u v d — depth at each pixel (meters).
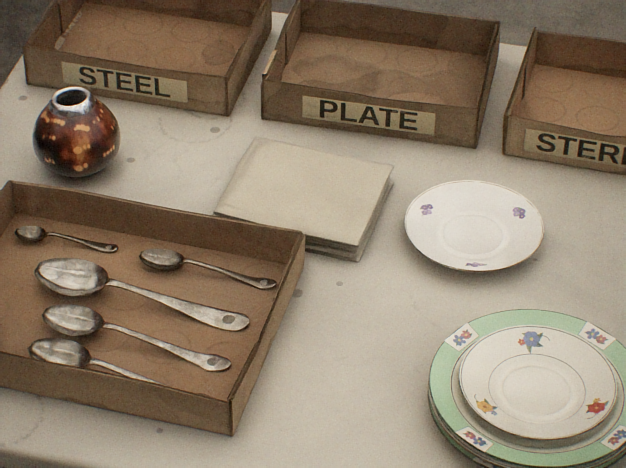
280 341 1.614
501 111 1.899
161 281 1.673
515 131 1.812
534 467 1.445
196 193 1.785
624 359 1.546
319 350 1.605
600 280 1.682
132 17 2.035
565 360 1.548
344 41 1.998
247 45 1.914
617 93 1.919
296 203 1.733
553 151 1.812
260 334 1.559
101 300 1.652
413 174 1.811
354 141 1.855
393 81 1.936
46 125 1.760
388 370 1.585
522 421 1.491
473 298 1.662
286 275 1.629
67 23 2.015
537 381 1.535
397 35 1.985
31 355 1.574
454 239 1.721
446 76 1.944
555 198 1.781
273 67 1.879
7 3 3.409
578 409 1.503
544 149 1.814
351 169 1.777
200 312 1.631
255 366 1.548
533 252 1.683
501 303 1.656
